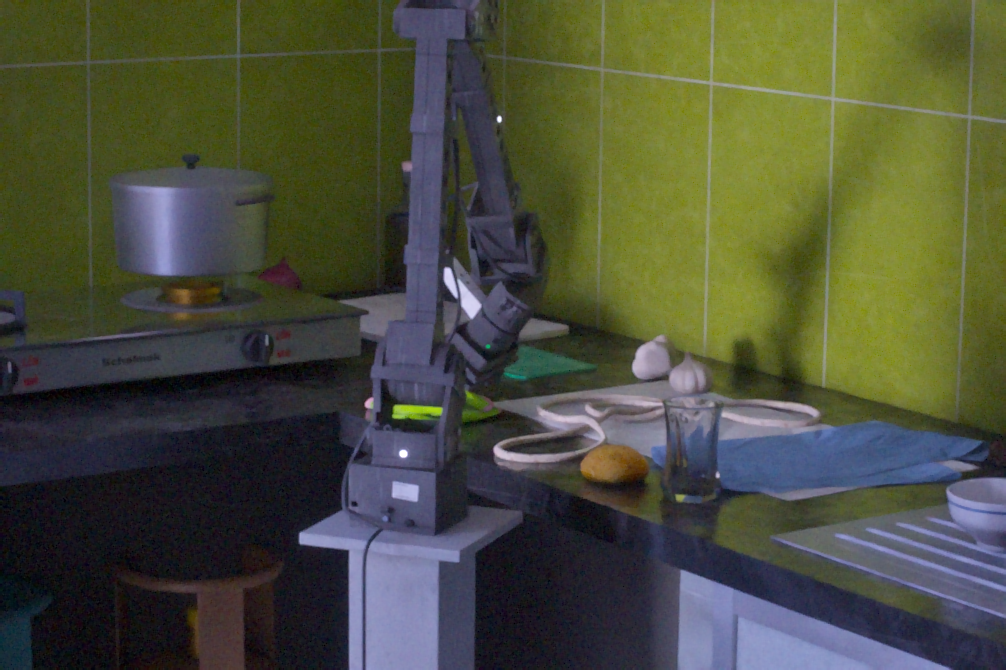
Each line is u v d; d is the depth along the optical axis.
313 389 3.288
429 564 2.595
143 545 3.906
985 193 3.053
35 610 3.139
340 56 3.960
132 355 3.226
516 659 4.009
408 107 4.045
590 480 2.822
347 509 2.624
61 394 3.236
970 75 3.054
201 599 3.257
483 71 2.794
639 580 3.718
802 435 3.002
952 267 3.113
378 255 4.058
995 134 3.029
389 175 4.046
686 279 3.557
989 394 3.080
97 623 3.882
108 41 3.735
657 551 2.643
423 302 2.634
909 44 3.138
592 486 2.794
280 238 3.953
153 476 3.897
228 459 3.967
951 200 3.103
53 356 3.163
